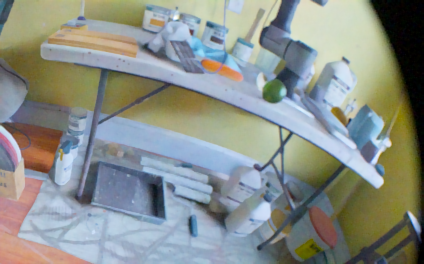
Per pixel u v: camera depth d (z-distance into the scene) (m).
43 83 1.298
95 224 1.047
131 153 1.318
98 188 1.110
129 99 1.165
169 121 1.154
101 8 0.843
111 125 1.325
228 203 1.058
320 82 0.442
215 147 1.110
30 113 1.488
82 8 0.810
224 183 1.152
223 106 0.924
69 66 1.152
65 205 1.125
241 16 0.560
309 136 0.361
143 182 1.181
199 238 0.949
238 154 1.060
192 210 1.028
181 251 0.919
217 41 0.624
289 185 0.879
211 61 0.474
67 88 1.267
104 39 0.563
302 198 0.807
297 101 0.416
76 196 1.127
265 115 0.417
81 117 1.199
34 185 1.218
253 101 0.414
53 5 0.909
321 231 0.602
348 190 0.597
